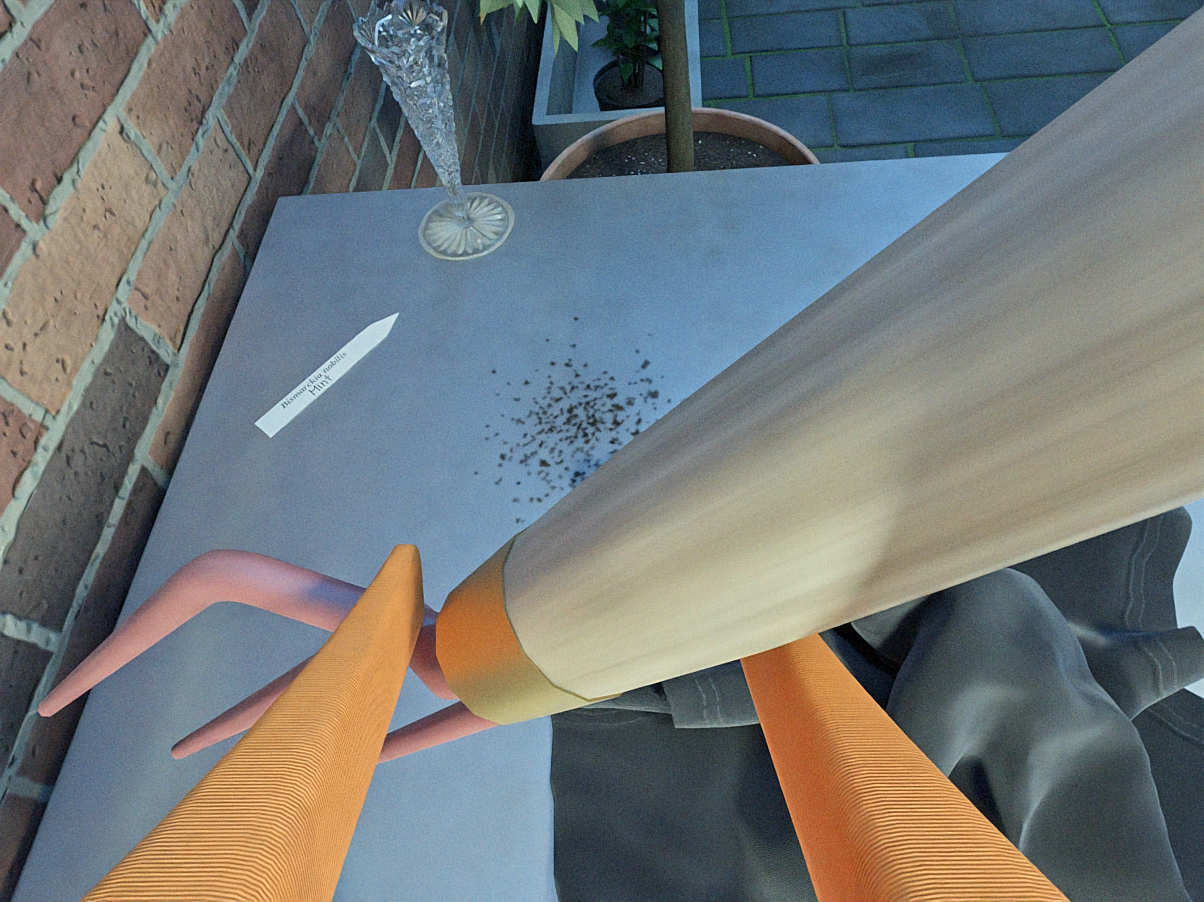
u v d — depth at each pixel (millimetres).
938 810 61
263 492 491
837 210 565
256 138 673
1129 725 322
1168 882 298
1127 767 321
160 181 547
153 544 480
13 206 426
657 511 69
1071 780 331
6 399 420
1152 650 340
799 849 321
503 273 570
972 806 62
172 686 430
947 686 313
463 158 1314
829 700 75
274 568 116
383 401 519
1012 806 329
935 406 53
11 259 425
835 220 560
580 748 382
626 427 486
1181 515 393
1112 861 311
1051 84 1847
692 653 74
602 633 76
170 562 472
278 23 713
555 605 79
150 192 537
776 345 65
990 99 1849
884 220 554
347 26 862
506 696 89
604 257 567
